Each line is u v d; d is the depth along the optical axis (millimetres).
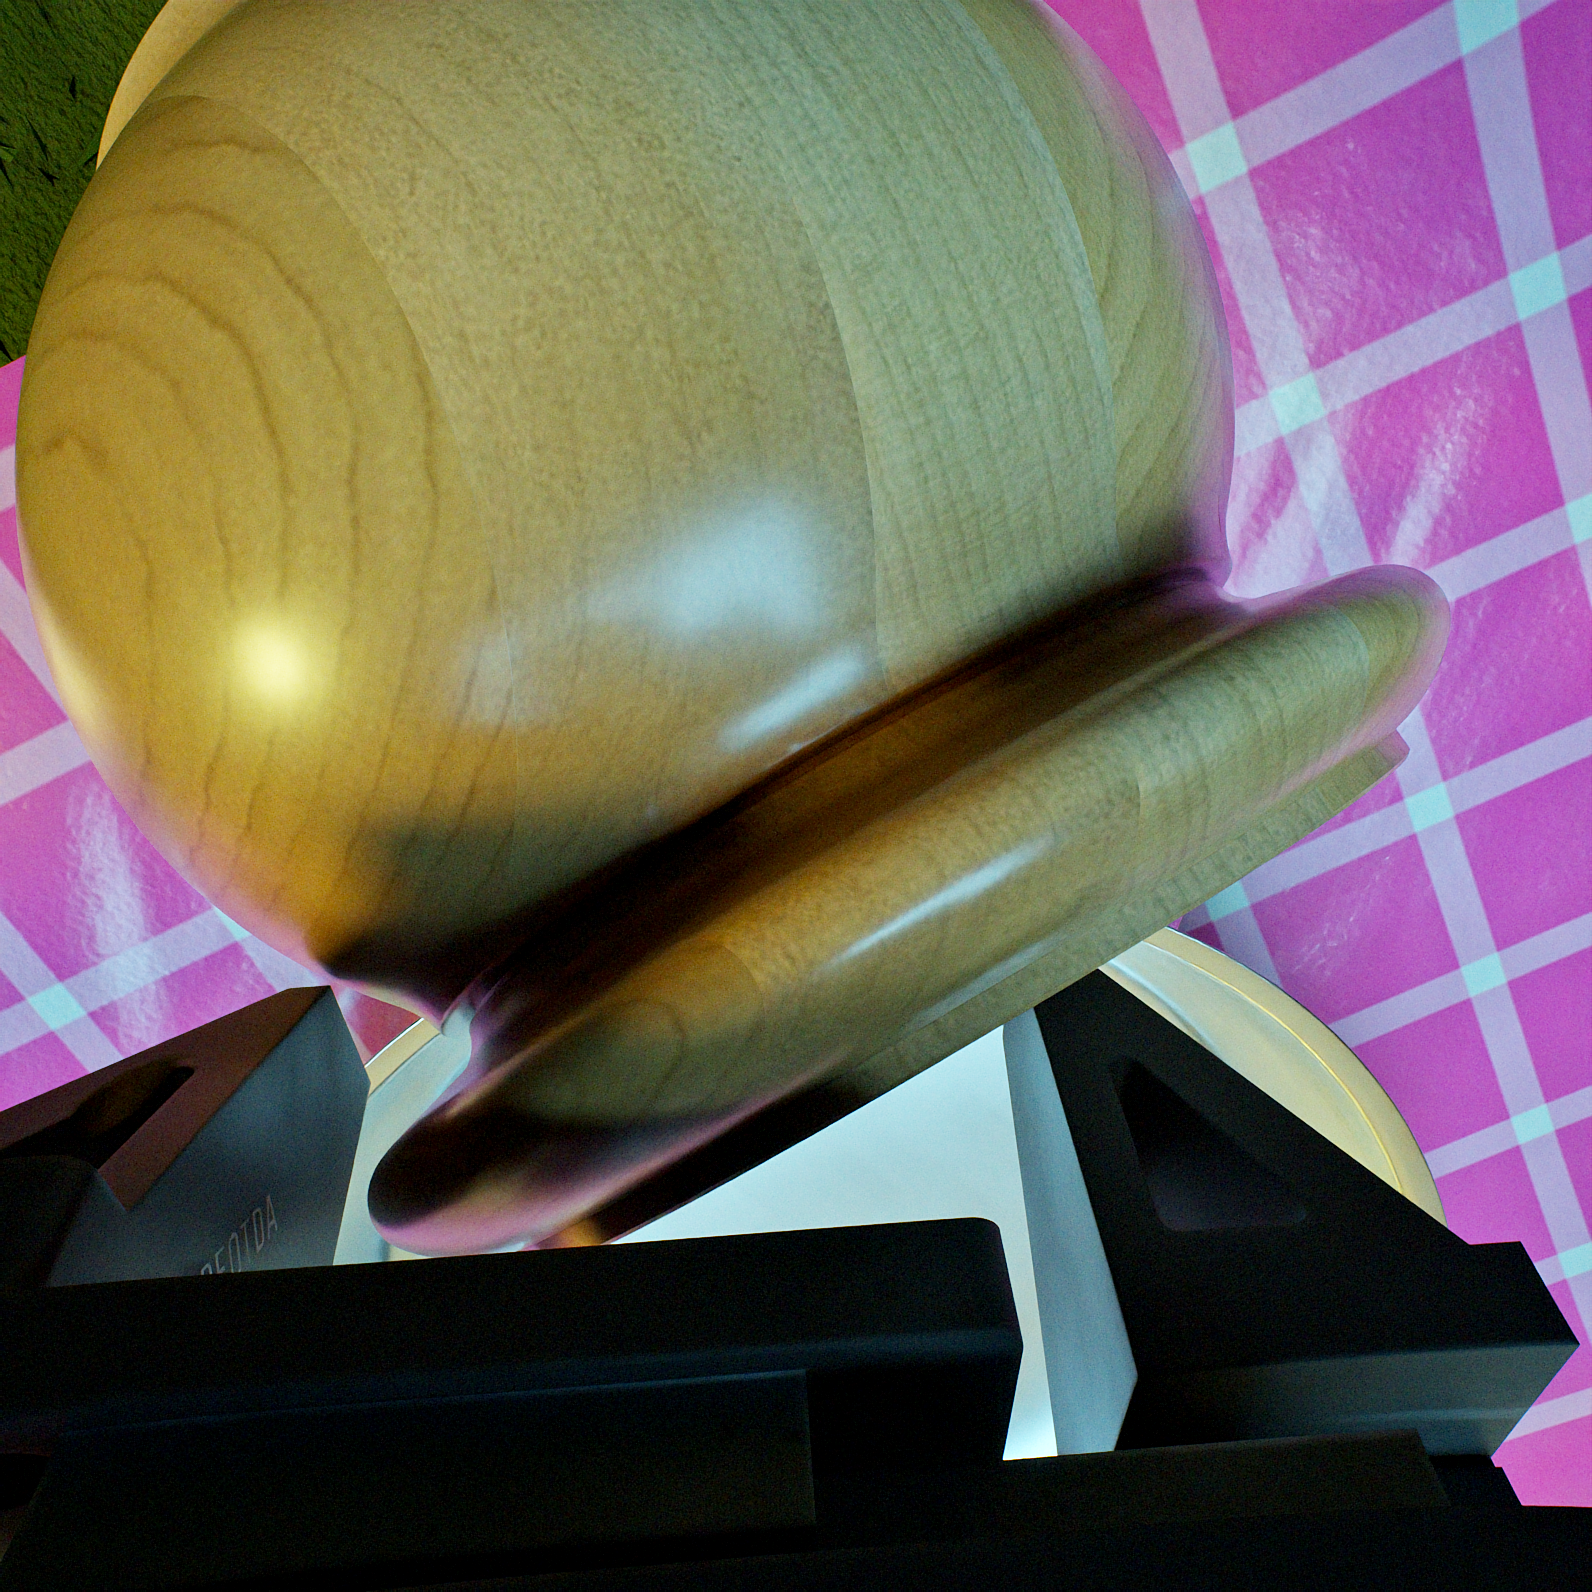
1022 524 94
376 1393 68
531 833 95
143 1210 86
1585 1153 367
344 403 83
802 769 95
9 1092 329
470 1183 90
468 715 89
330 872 101
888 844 78
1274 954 337
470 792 92
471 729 89
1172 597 107
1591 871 333
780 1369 70
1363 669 89
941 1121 339
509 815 94
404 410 83
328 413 84
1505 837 328
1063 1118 110
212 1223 96
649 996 81
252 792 97
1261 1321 94
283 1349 69
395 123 84
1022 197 92
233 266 86
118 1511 66
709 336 83
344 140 84
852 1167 343
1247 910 331
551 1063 84
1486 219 273
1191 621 101
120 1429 69
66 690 108
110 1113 103
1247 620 88
